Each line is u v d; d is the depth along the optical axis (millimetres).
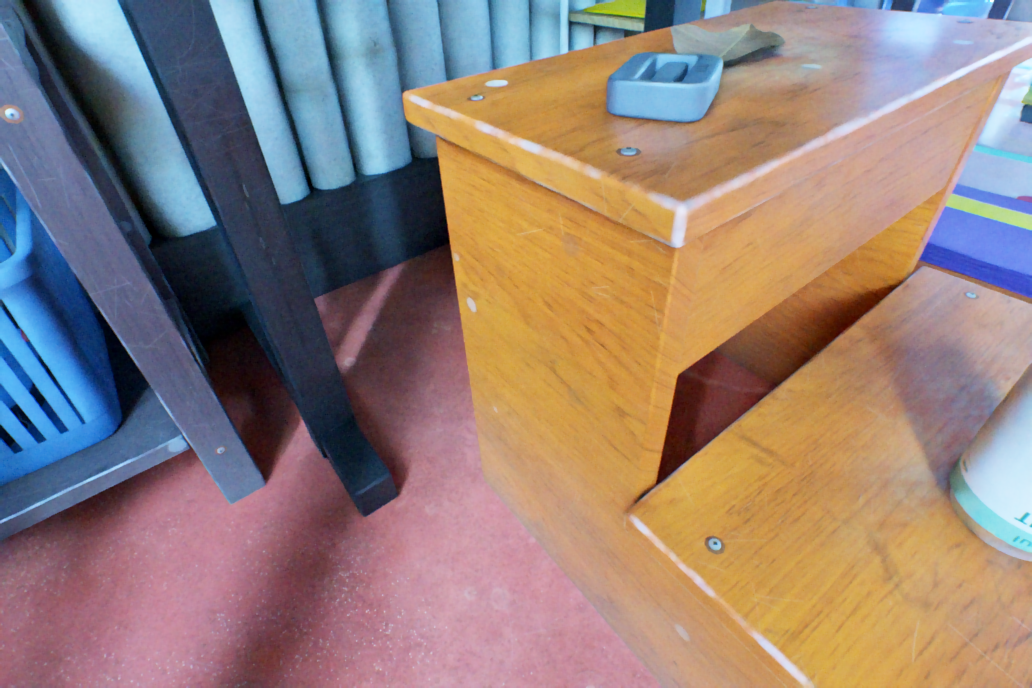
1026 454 262
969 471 296
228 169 415
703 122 261
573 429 367
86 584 523
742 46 375
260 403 705
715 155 228
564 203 272
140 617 495
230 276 786
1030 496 265
